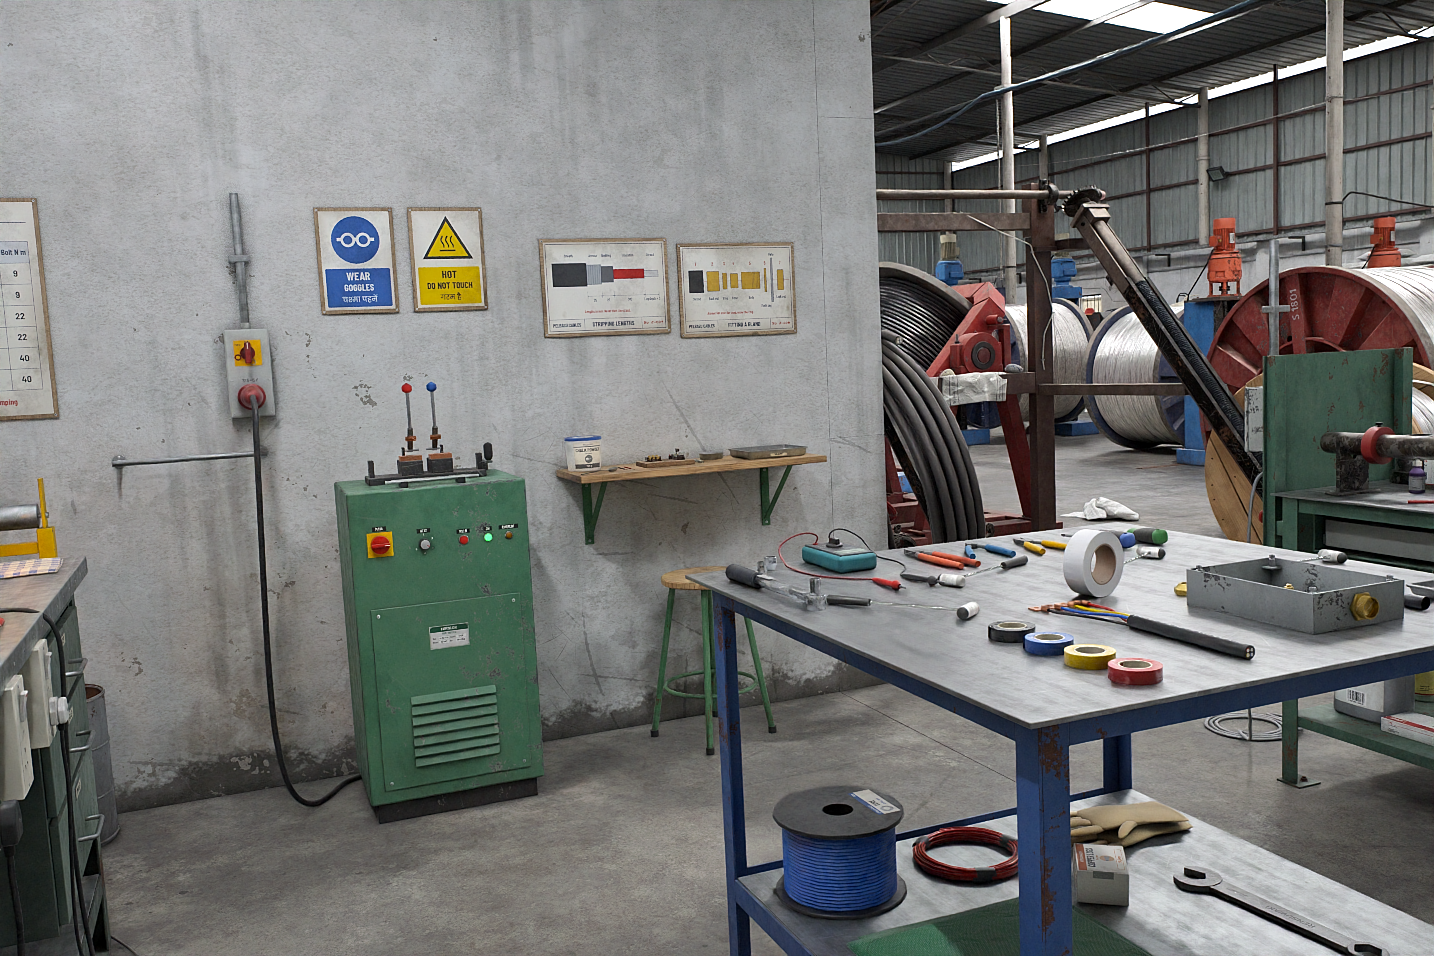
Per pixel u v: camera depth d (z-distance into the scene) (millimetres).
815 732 4015
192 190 3515
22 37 3323
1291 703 3333
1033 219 6868
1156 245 23013
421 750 3391
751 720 4180
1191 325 11244
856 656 1810
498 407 3907
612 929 2701
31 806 2094
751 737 3996
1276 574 1945
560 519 4016
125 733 3562
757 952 2566
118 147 3433
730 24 4106
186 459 3494
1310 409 3398
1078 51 19882
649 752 3895
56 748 2177
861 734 3971
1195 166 22026
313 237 3652
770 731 4028
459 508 3386
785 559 4347
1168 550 2371
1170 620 1797
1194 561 2245
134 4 3420
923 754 3749
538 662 4026
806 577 2275
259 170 3579
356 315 3717
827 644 1897
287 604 3707
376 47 3677
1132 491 9704
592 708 4112
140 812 3576
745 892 2316
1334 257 12864
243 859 3191
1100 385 6614
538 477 3976
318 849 3234
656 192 4053
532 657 3500
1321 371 3402
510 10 3821
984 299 7317
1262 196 20660
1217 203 21632
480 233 3834
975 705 1522
